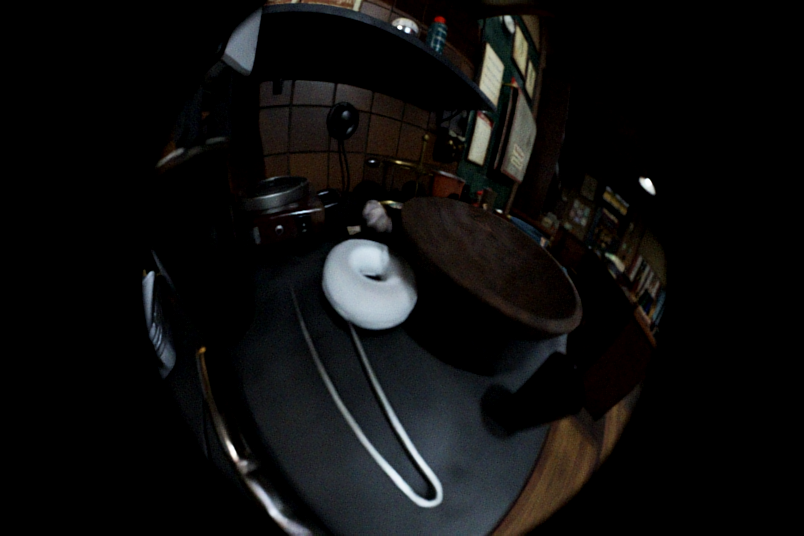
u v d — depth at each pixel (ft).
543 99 2.249
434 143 1.595
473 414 0.299
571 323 0.265
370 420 0.266
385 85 1.000
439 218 0.832
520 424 0.222
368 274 0.560
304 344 0.355
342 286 0.365
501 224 0.873
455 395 0.337
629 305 1.376
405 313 0.425
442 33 0.664
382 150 1.337
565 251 8.209
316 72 0.673
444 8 0.615
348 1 0.273
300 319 0.368
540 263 0.666
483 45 1.038
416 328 0.481
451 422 0.284
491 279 0.705
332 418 0.247
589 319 3.748
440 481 0.178
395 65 0.863
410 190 1.442
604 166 5.539
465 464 0.205
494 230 0.886
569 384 0.197
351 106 0.945
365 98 0.993
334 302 0.374
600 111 2.210
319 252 0.660
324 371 0.294
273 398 0.227
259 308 0.378
